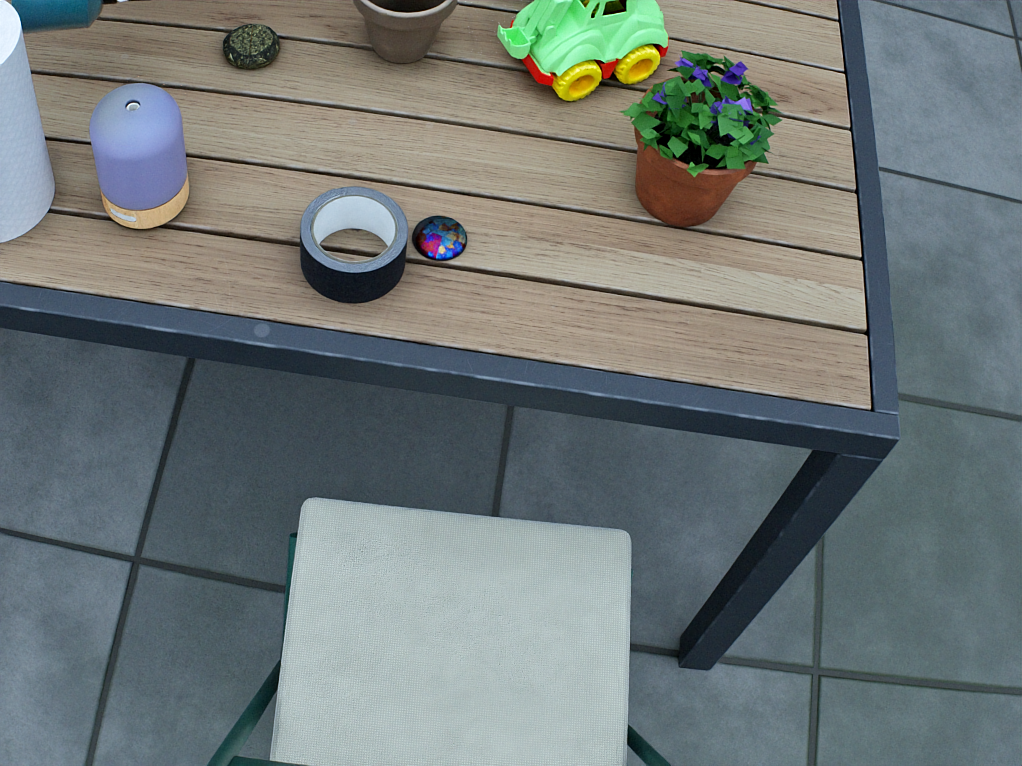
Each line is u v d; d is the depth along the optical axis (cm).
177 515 187.0
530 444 200.4
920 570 196.6
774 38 149.2
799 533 141.8
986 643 191.1
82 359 198.2
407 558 135.3
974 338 221.7
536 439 201.0
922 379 215.7
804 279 130.7
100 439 191.6
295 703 125.7
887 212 234.1
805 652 187.4
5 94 106.8
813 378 124.6
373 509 137.8
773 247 132.3
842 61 148.8
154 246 123.4
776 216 134.6
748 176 137.1
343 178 130.3
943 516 202.1
